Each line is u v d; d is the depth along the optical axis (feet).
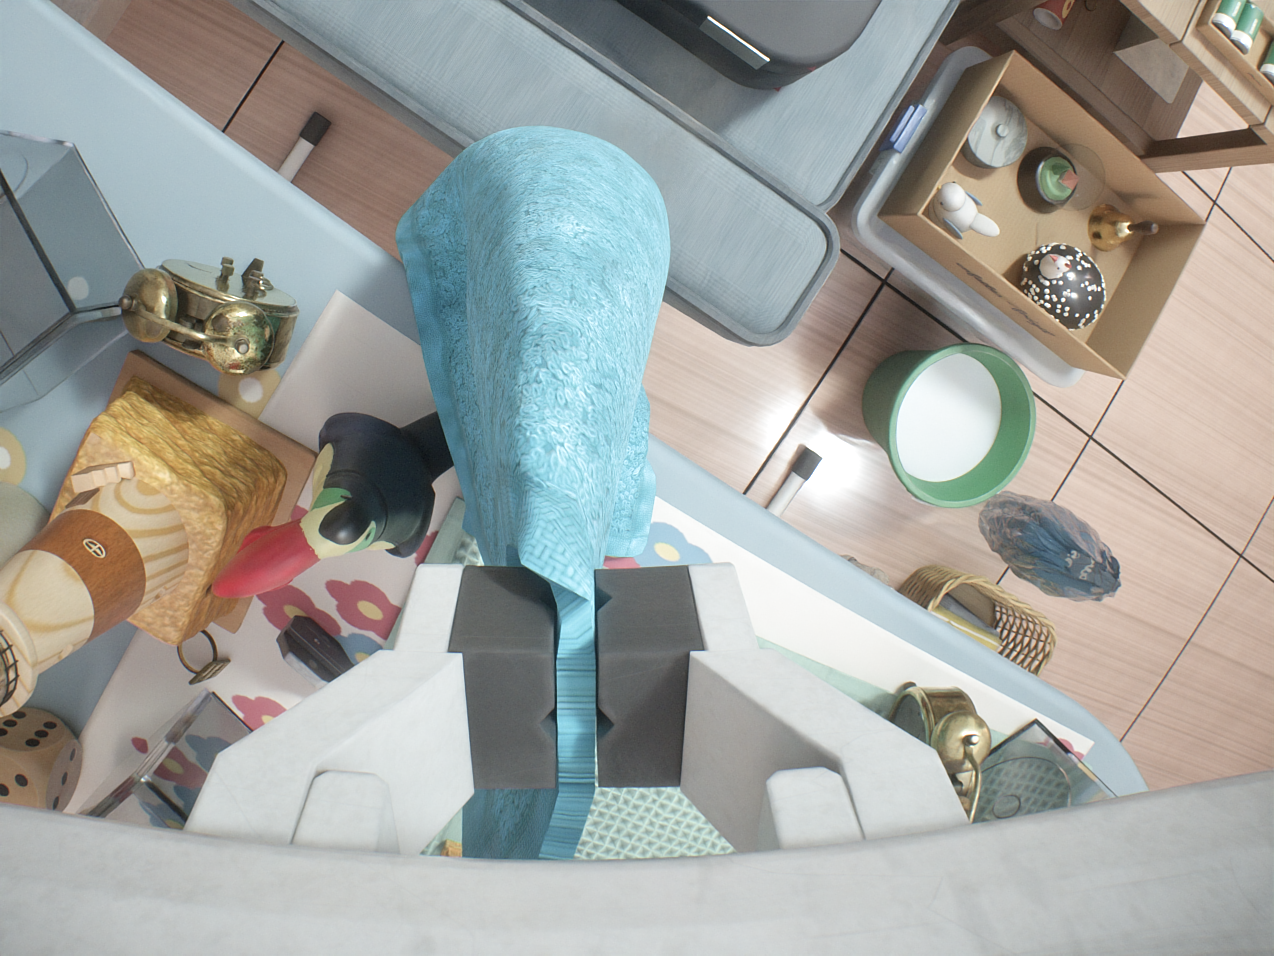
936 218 3.356
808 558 1.196
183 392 1.128
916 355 3.756
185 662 1.133
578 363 0.417
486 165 0.988
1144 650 4.168
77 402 1.140
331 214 1.195
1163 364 4.167
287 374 1.157
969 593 4.083
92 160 1.143
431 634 0.258
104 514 0.857
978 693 1.210
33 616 0.666
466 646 0.254
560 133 0.978
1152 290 3.180
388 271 1.168
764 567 1.191
